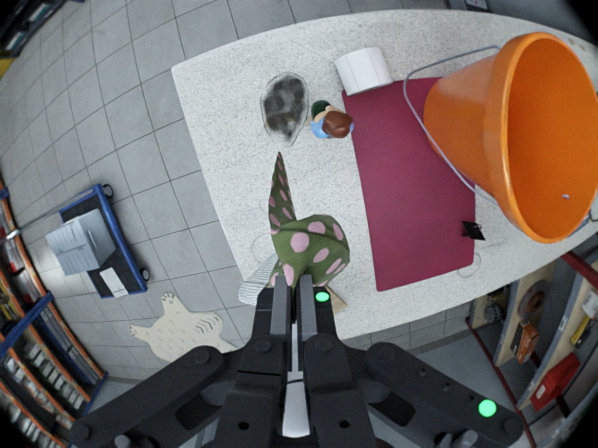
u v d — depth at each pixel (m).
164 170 1.454
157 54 1.210
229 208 0.521
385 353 0.072
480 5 0.843
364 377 0.072
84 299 1.855
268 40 0.409
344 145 0.475
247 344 0.080
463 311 1.793
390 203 0.509
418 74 0.421
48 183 1.479
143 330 1.907
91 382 1.994
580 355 0.691
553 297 1.051
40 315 1.674
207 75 0.432
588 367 0.581
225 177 0.500
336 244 0.123
